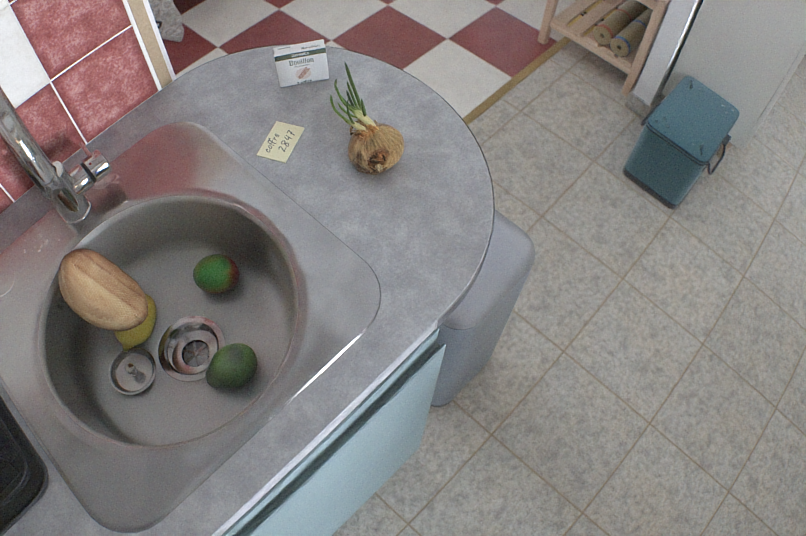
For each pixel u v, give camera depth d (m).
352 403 0.732
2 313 0.789
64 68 0.800
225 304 0.956
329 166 0.900
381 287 0.804
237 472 0.691
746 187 1.980
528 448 1.572
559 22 2.172
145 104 0.975
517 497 1.511
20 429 0.694
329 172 0.895
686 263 1.832
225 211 0.888
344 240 0.839
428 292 0.800
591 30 2.359
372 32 2.350
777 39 1.496
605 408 1.617
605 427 1.592
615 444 1.568
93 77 0.855
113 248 0.907
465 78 2.217
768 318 1.732
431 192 0.875
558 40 2.332
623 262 1.836
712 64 1.768
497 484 1.529
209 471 0.688
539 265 1.835
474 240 0.836
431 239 0.838
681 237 1.878
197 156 0.913
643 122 1.885
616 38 2.023
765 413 1.583
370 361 0.756
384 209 0.862
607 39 2.064
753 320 1.730
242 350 0.838
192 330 0.961
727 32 1.633
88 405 0.837
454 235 0.840
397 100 0.963
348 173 0.893
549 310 1.763
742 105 1.780
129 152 0.921
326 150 0.915
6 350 0.762
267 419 0.719
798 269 1.815
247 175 0.893
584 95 2.179
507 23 2.379
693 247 1.860
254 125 0.943
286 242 0.836
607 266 1.831
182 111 0.963
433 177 0.888
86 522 0.656
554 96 2.174
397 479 1.541
